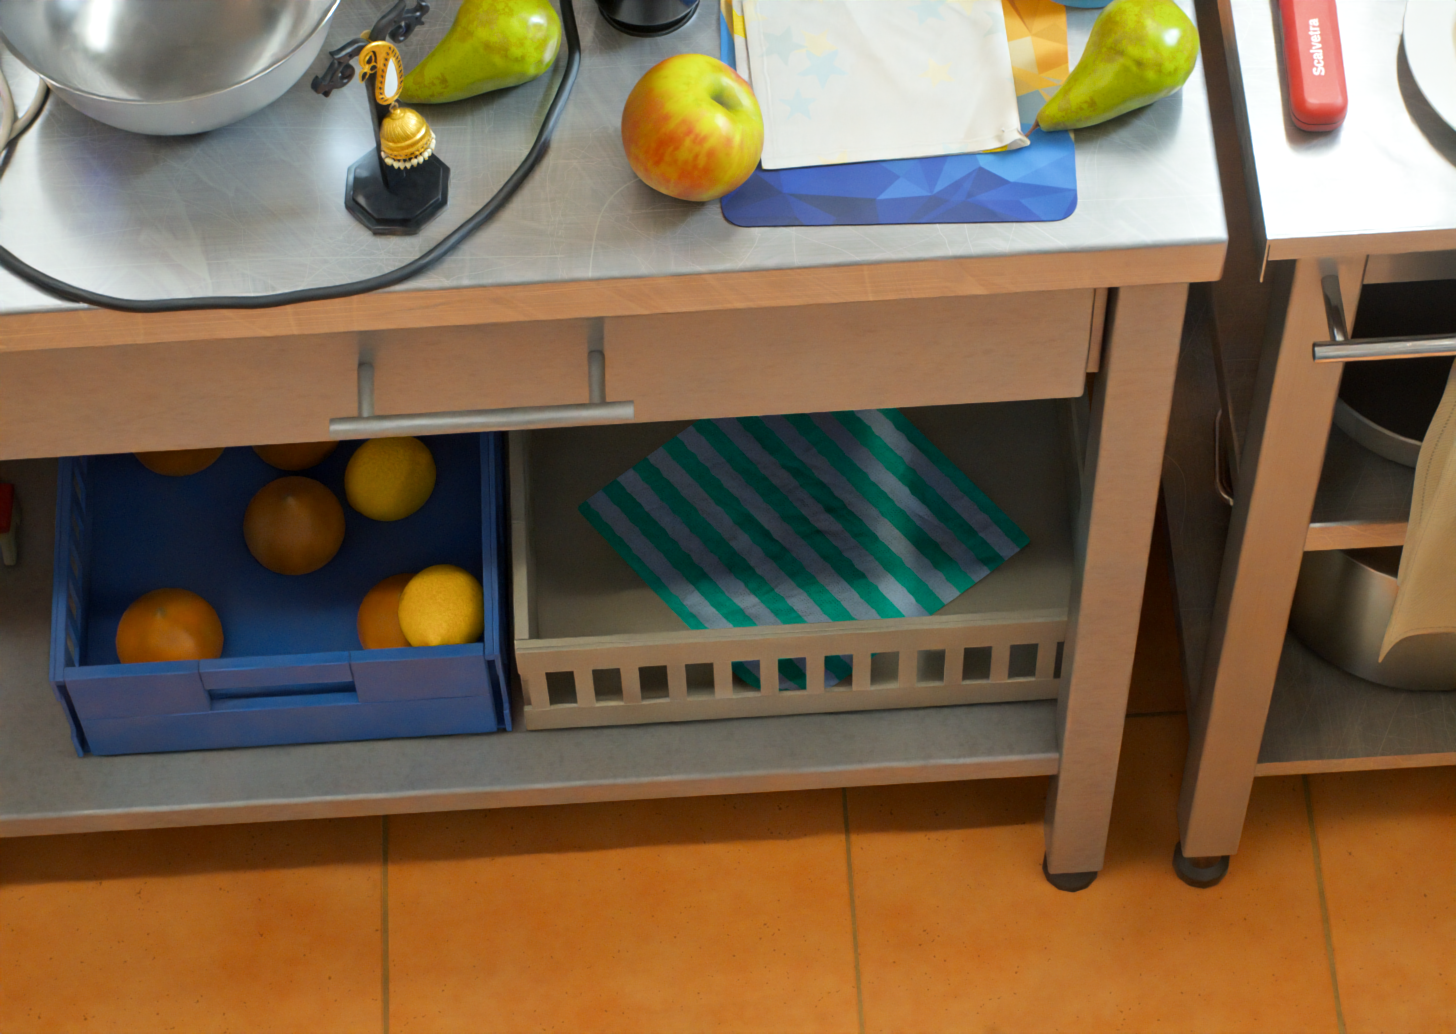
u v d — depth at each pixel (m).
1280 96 1.973
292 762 2.537
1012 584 2.581
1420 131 1.959
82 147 1.975
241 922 2.696
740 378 2.072
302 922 2.695
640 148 1.908
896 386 2.088
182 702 2.473
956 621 2.444
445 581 2.472
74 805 2.524
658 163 1.905
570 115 1.978
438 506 2.624
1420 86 1.953
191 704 2.476
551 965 2.673
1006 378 2.087
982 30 1.991
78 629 2.544
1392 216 1.932
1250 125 1.964
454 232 1.933
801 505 2.616
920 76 1.979
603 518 2.614
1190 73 1.945
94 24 2.006
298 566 2.570
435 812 2.737
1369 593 2.453
